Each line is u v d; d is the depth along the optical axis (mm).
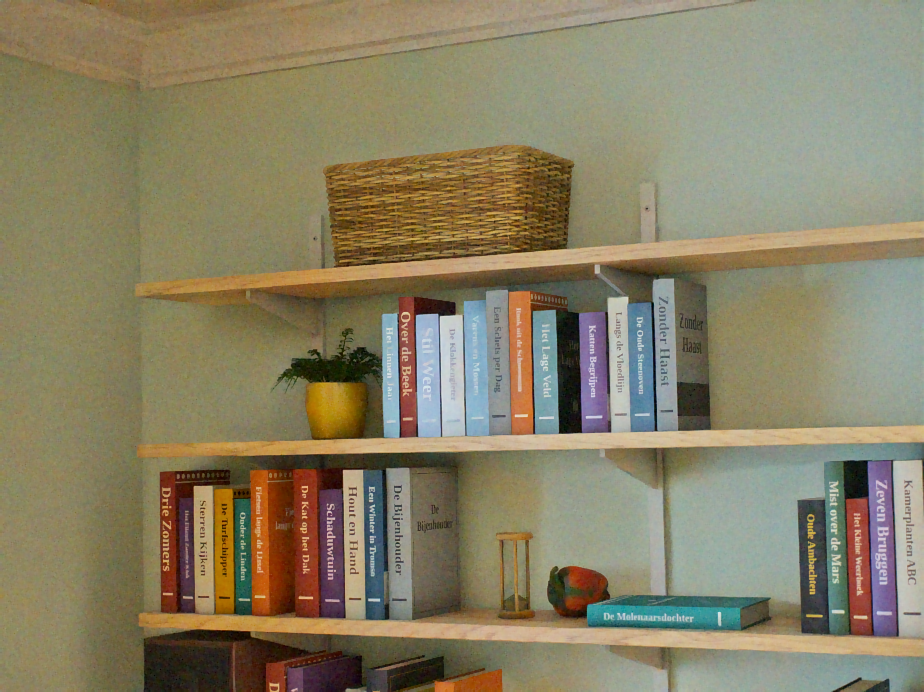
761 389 2502
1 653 2698
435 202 2522
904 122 2420
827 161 2470
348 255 2592
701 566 2534
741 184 2530
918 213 2405
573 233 2655
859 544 2208
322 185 2877
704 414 2425
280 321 2905
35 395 2795
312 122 2892
